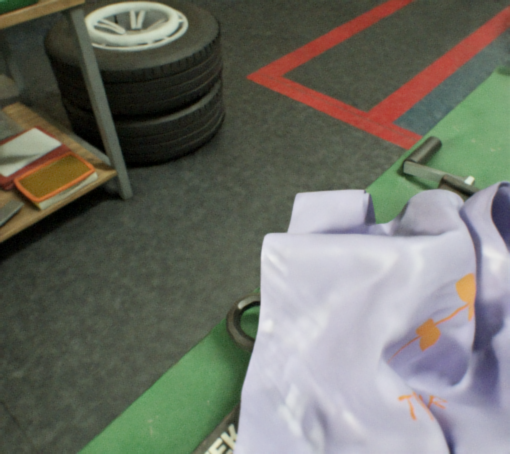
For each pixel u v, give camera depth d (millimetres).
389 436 267
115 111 1770
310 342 312
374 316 267
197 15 1944
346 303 299
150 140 1876
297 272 306
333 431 284
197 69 1787
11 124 1925
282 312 318
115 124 1825
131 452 308
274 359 314
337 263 296
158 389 339
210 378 345
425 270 270
